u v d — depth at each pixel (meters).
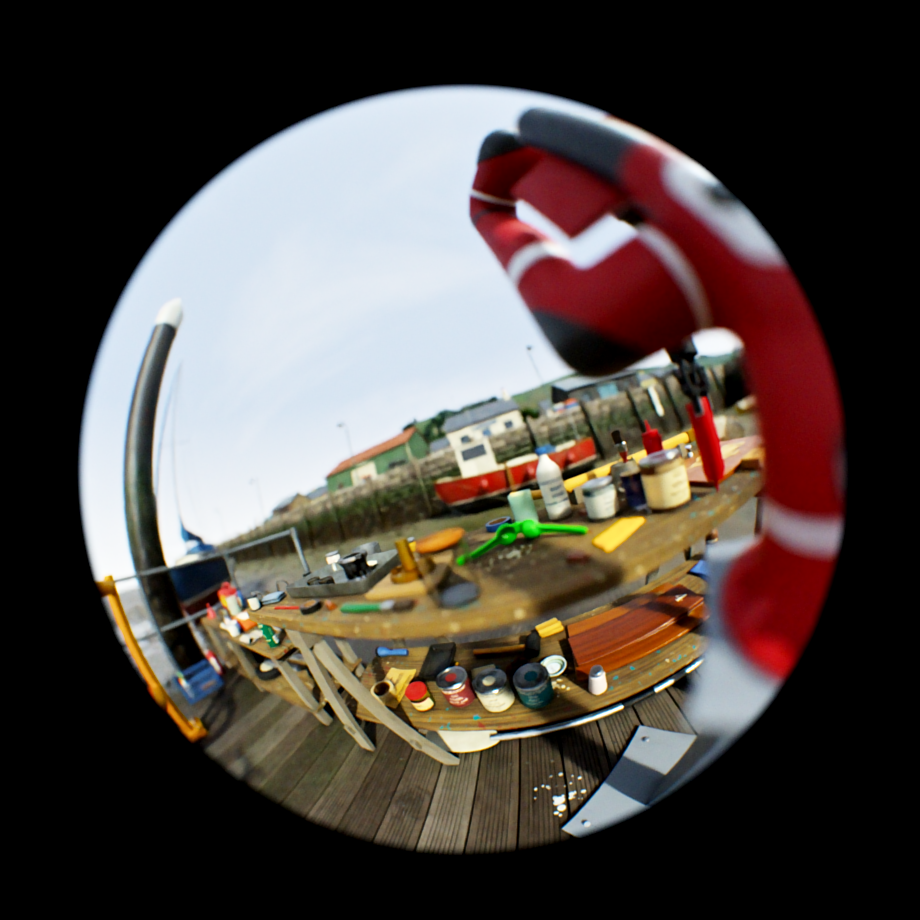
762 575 0.053
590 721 0.374
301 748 0.297
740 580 0.082
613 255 0.117
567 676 0.479
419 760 0.358
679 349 0.266
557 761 0.265
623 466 0.579
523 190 0.133
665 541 0.262
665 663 0.321
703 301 0.081
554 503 0.642
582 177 0.078
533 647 0.633
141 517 0.525
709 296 0.072
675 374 0.282
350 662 0.921
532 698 0.397
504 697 0.433
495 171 0.150
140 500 0.543
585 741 0.304
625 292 0.125
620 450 0.618
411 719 0.432
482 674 0.515
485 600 0.339
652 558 0.261
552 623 0.749
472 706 0.467
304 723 0.464
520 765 0.291
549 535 0.547
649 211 0.058
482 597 0.352
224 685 0.496
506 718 0.388
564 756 0.276
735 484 0.250
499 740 0.421
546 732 0.397
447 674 0.546
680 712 0.204
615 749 0.219
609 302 0.140
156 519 0.714
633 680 0.337
